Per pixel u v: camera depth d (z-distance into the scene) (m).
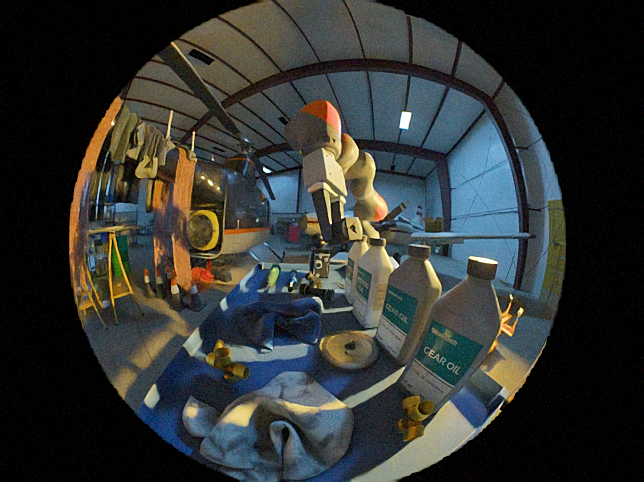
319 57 2.398
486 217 3.485
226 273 2.503
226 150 9.693
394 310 0.241
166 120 3.597
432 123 4.283
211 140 7.658
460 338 0.092
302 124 0.299
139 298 1.098
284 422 0.081
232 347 0.233
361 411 0.119
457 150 4.900
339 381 0.184
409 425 0.058
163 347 0.668
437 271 3.892
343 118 6.119
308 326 0.322
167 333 0.861
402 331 0.211
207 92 0.975
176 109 3.329
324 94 4.549
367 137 7.734
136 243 4.467
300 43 1.694
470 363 0.067
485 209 3.523
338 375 0.198
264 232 3.757
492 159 2.381
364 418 0.105
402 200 12.213
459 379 0.069
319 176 0.269
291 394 0.146
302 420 0.086
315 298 0.413
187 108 3.738
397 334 0.221
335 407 0.122
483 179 3.339
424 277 0.198
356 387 0.168
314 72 2.789
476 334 0.075
